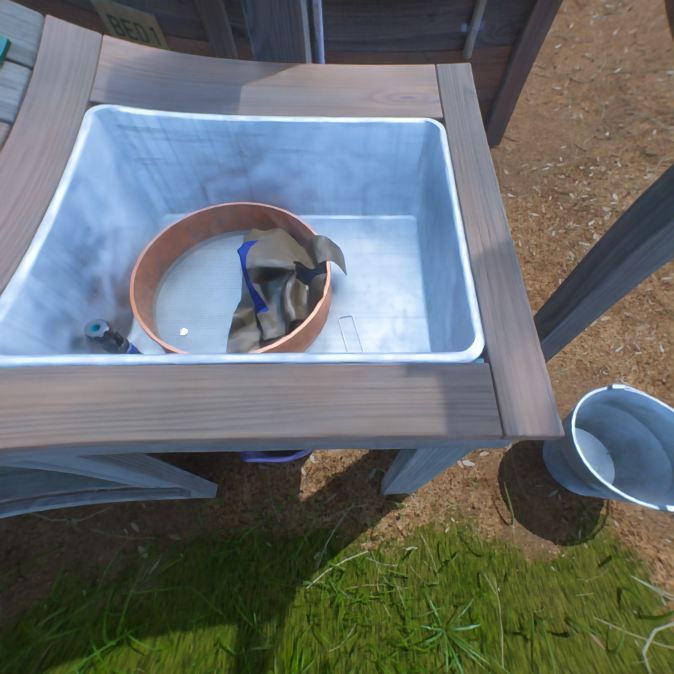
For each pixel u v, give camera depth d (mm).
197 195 721
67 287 506
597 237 1633
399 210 758
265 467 1182
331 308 670
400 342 641
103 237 577
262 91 628
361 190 714
